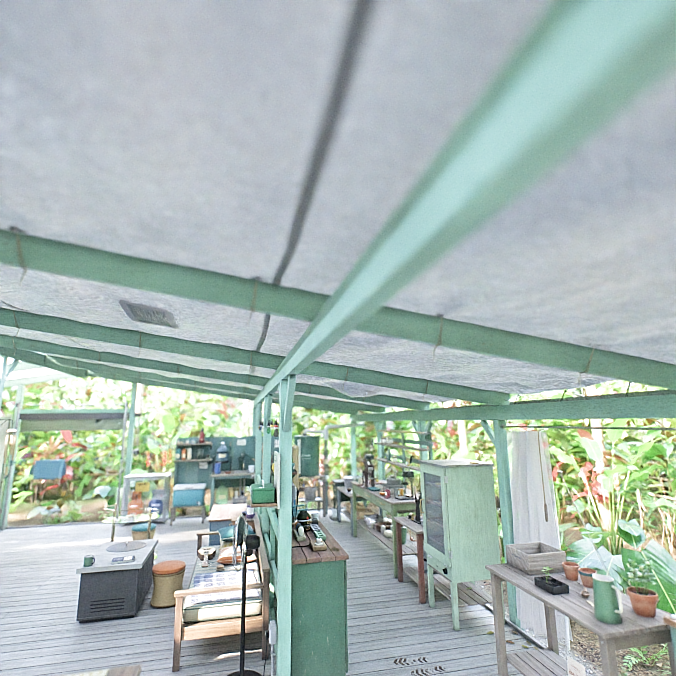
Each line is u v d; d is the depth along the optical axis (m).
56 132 0.879
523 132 0.504
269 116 0.771
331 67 0.657
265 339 2.813
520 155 0.517
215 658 3.372
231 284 1.904
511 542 3.941
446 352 2.694
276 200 1.074
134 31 0.628
